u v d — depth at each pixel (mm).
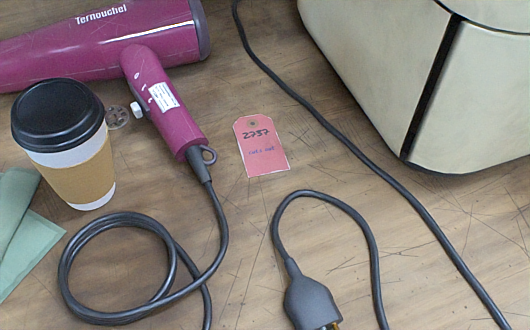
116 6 480
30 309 366
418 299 374
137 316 358
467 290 379
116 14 473
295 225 414
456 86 350
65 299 355
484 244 405
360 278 384
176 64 509
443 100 364
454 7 315
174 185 438
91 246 399
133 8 476
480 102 352
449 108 366
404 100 397
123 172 446
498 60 322
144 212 420
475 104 354
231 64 541
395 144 432
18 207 406
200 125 484
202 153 440
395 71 398
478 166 414
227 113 494
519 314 368
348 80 483
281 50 557
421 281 383
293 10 605
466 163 406
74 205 411
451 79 348
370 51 427
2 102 500
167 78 466
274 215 411
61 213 418
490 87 340
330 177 446
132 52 470
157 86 451
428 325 362
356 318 364
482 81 338
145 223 402
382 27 398
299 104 503
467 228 414
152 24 473
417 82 374
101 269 387
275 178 444
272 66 540
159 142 469
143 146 466
